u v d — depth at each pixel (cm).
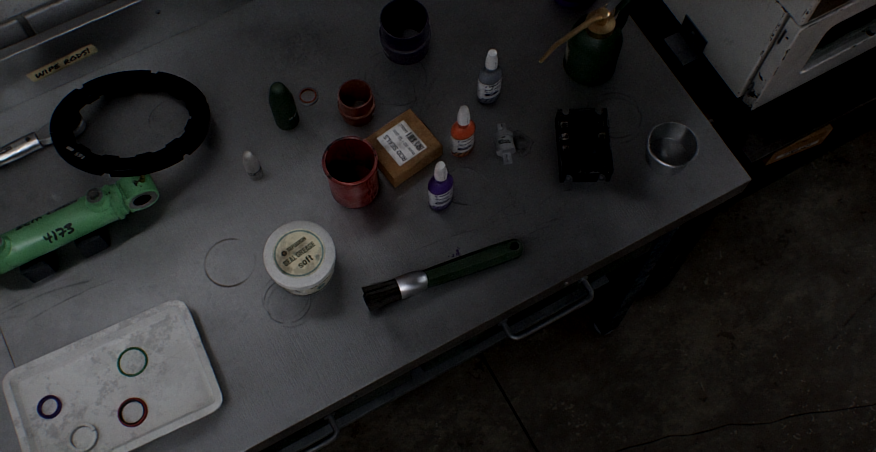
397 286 130.8
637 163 141.1
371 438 212.5
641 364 218.9
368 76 146.9
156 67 147.6
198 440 125.6
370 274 134.5
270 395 127.9
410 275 131.1
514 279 134.1
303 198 139.0
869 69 156.5
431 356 133.0
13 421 124.1
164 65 147.7
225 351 130.2
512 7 151.8
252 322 131.8
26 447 122.8
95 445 124.8
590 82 145.2
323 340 130.8
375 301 130.1
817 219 232.8
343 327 131.5
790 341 221.0
